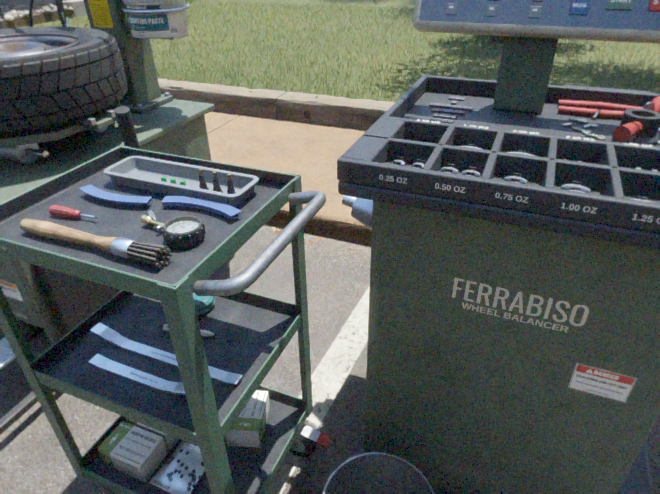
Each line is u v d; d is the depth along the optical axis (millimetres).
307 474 1229
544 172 733
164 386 902
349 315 1738
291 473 1232
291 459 1264
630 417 839
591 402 855
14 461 1272
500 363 890
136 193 901
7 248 718
